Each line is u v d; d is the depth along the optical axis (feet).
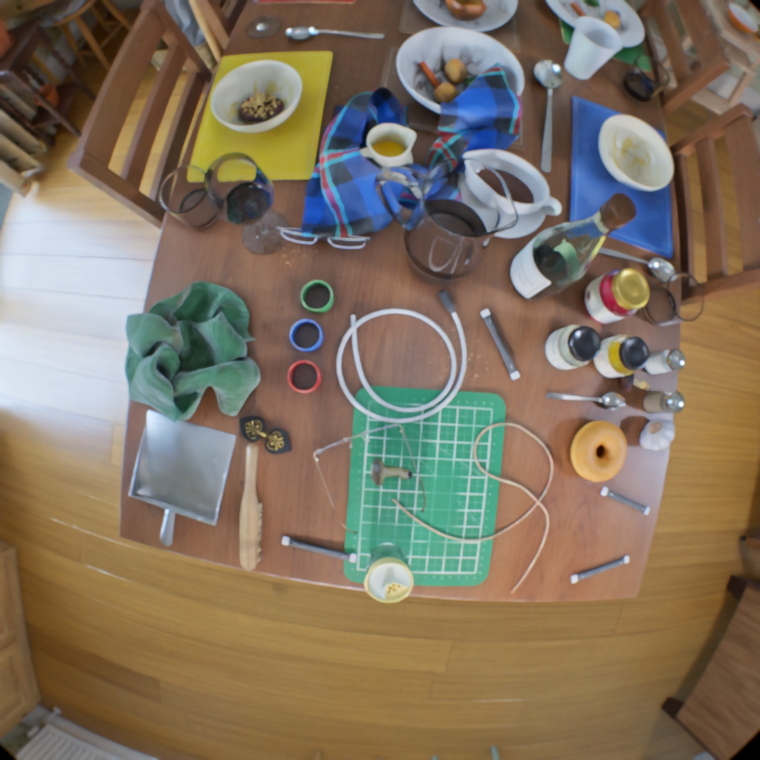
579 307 2.273
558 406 2.240
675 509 4.634
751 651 3.433
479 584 2.181
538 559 2.190
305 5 2.393
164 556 4.569
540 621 4.548
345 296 2.265
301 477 2.210
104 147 1.875
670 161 2.091
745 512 4.628
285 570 2.179
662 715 4.421
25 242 4.782
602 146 2.098
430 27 2.362
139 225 4.794
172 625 4.509
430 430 2.218
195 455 2.208
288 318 2.257
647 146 2.203
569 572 2.186
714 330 4.774
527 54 2.378
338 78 2.348
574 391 2.245
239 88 2.213
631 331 2.268
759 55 2.401
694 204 4.881
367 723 4.446
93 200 4.816
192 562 4.566
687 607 4.546
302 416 2.228
